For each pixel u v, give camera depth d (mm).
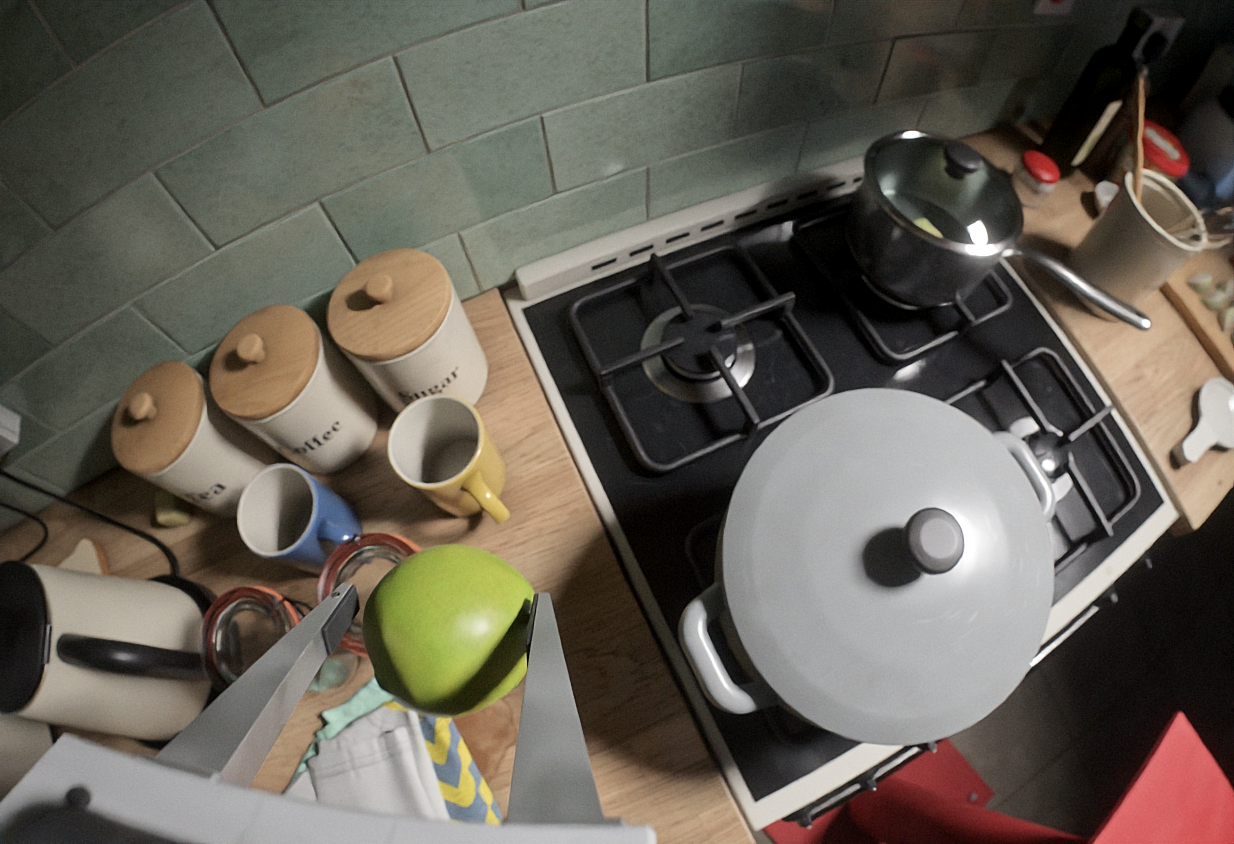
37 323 357
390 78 370
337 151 401
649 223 634
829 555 336
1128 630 1227
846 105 590
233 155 356
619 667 467
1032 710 1176
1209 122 629
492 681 196
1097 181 702
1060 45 603
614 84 460
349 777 406
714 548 515
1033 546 338
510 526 521
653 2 400
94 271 359
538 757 133
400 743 412
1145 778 376
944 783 1117
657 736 441
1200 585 1248
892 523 338
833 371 584
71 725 299
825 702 312
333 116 373
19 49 199
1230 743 1026
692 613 357
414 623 189
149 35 249
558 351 605
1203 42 697
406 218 492
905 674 307
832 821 1106
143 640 364
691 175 602
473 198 508
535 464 545
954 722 301
